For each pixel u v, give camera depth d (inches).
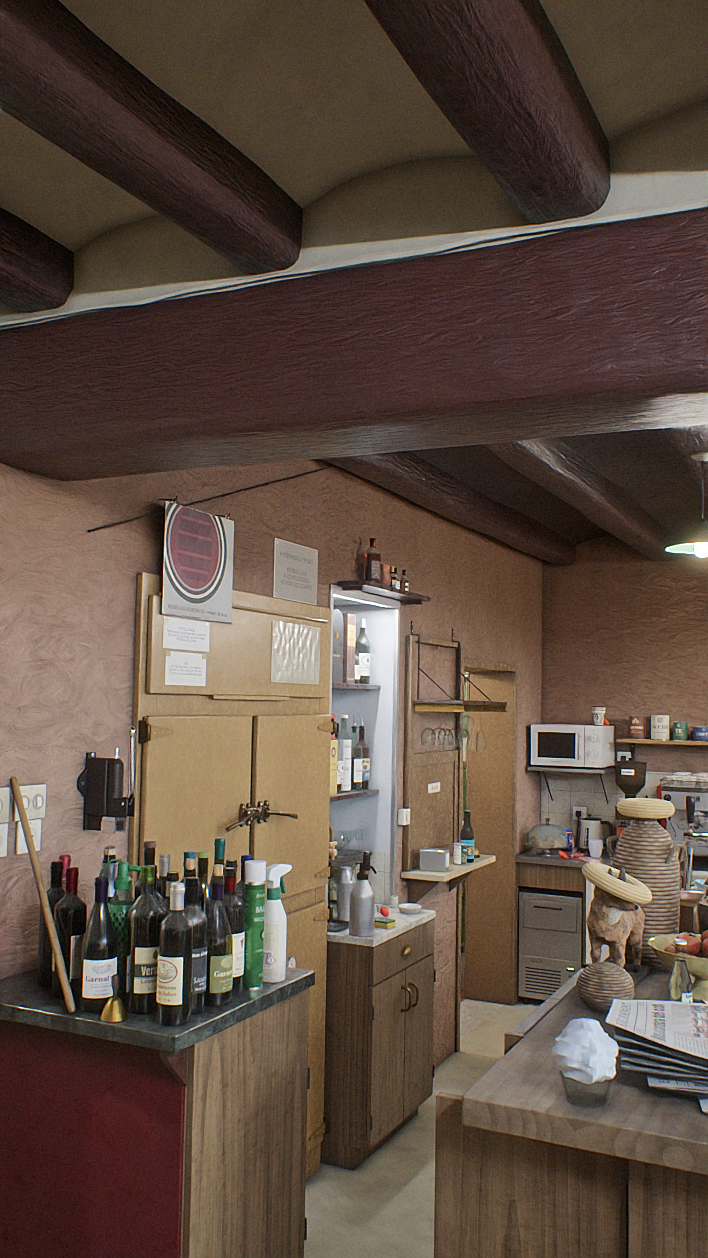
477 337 82.42
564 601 278.29
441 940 211.47
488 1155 82.97
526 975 252.52
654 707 266.19
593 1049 76.49
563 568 279.03
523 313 80.96
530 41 61.40
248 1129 97.87
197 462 103.58
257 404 90.59
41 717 109.62
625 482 202.51
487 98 64.32
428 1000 182.56
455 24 57.41
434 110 77.82
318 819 160.53
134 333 96.76
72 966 97.50
